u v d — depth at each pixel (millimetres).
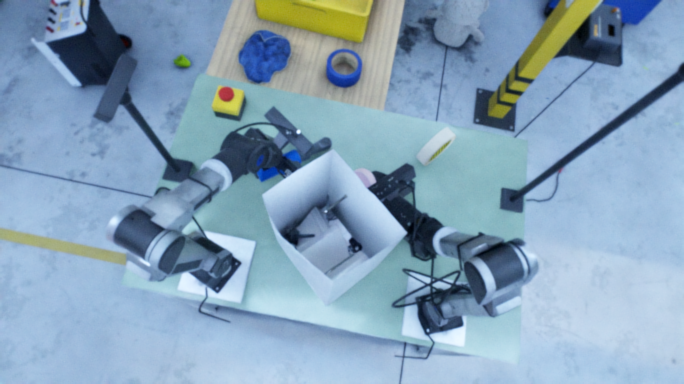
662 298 2008
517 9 2540
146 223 623
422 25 2446
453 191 1160
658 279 2038
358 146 1184
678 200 2189
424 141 1205
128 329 1789
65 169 2000
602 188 2180
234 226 1081
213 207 1094
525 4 2557
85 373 1722
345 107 1222
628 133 2304
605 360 1893
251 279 1040
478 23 2423
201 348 1785
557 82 2382
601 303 1978
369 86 1340
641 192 2189
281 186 788
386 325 1028
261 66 1303
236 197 1107
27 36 2225
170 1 2369
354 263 906
